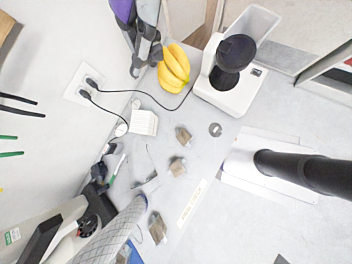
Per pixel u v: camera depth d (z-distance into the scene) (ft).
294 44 2.707
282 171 1.774
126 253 1.014
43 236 0.736
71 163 1.166
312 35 2.397
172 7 3.588
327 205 2.600
